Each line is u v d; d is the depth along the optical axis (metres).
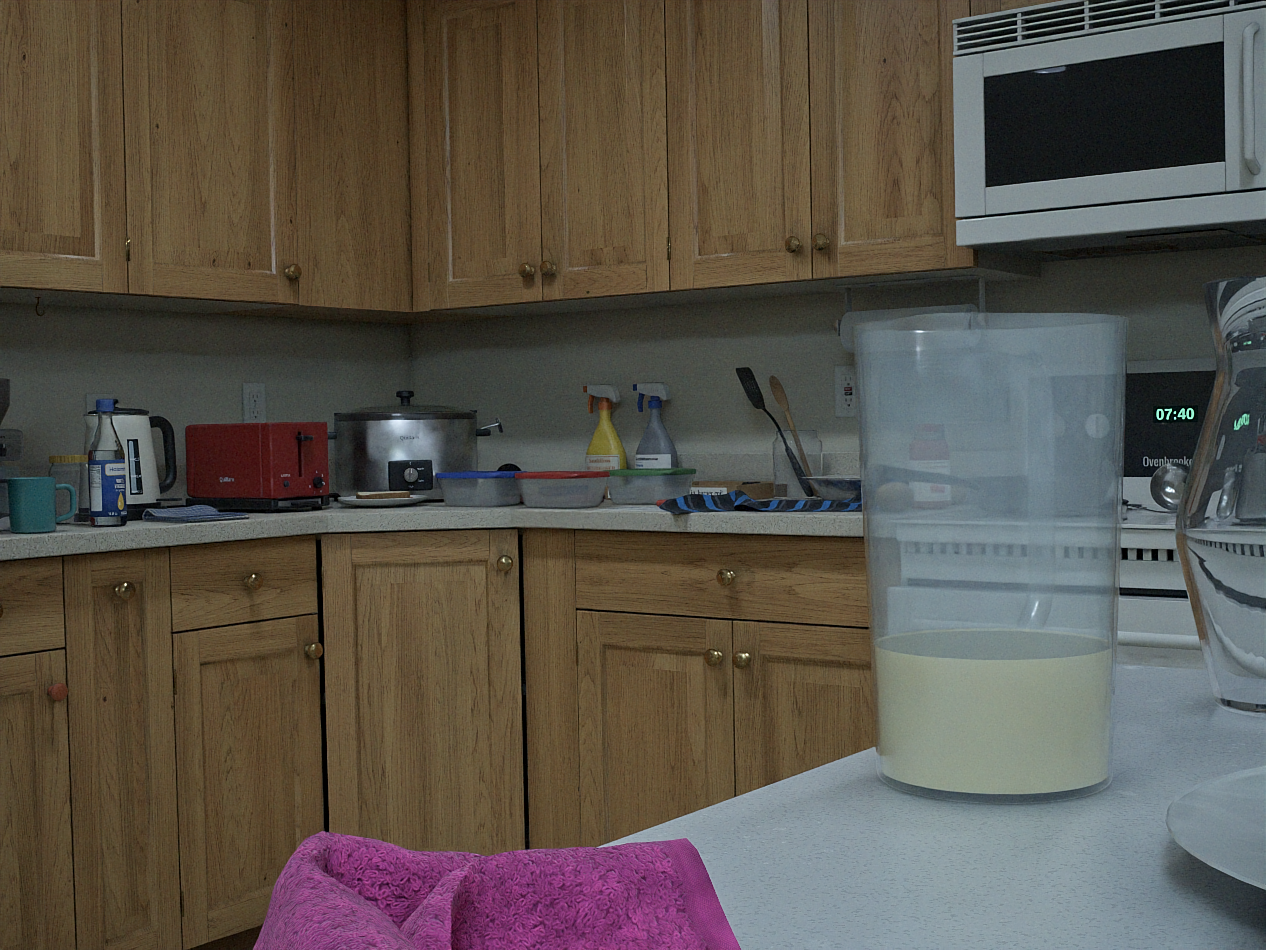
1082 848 0.619
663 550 3.153
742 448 3.746
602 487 3.861
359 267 3.774
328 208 3.695
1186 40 2.693
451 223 3.836
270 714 3.209
